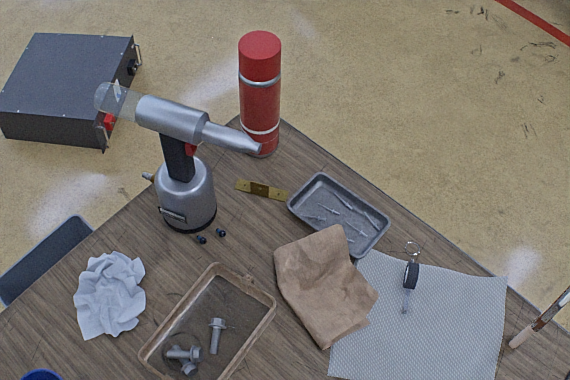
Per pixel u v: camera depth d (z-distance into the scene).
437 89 2.320
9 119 1.989
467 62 2.423
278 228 0.929
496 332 0.840
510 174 2.099
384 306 0.860
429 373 0.804
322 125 2.185
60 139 2.061
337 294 0.866
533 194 2.053
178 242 0.907
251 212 0.943
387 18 2.556
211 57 2.366
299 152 1.013
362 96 2.277
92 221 1.917
